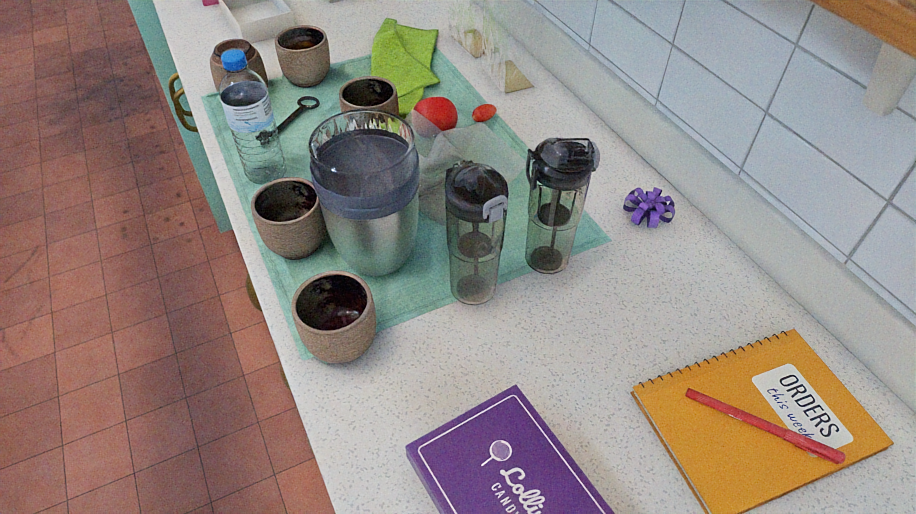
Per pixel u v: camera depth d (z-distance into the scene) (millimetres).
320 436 586
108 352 1702
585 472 565
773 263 708
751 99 671
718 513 528
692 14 705
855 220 605
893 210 566
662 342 659
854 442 571
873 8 337
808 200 647
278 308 686
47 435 1538
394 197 610
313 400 612
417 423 596
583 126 910
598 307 690
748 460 560
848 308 634
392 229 644
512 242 753
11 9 3014
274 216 744
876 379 630
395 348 652
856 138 575
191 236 1996
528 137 892
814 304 673
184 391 1624
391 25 1091
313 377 629
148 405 1596
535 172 609
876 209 581
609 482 558
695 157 766
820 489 554
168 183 2165
